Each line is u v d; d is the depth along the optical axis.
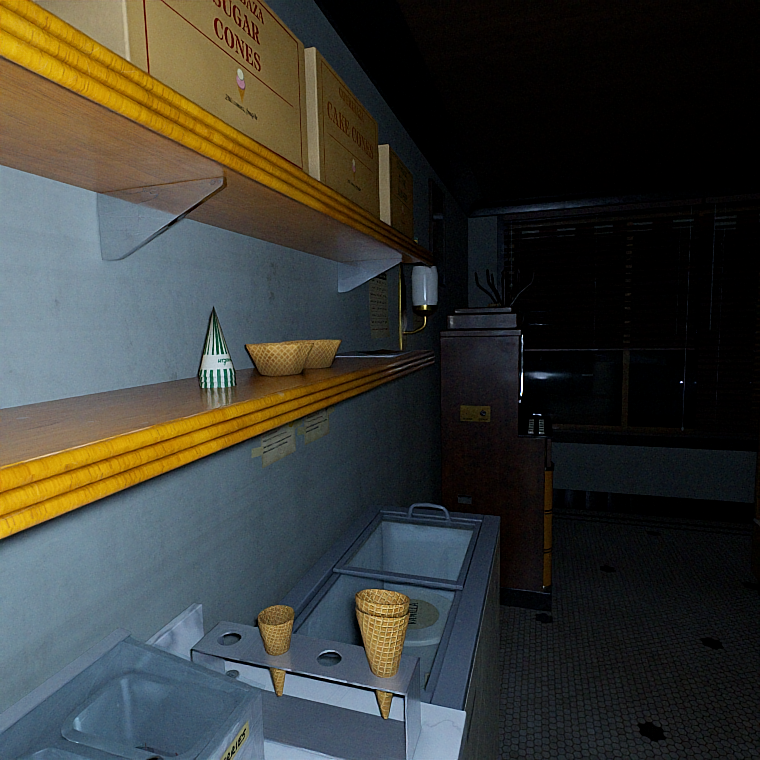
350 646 0.686
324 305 1.333
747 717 1.845
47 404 0.555
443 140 2.421
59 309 0.599
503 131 2.414
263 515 1.048
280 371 0.809
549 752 1.715
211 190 0.592
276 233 0.955
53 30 0.319
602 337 3.708
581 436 3.836
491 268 3.913
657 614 2.498
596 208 3.588
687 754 1.695
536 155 2.777
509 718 1.866
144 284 0.727
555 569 2.972
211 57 0.502
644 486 3.745
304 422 1.224
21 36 0.301
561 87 1.971
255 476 1.017
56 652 0.600
